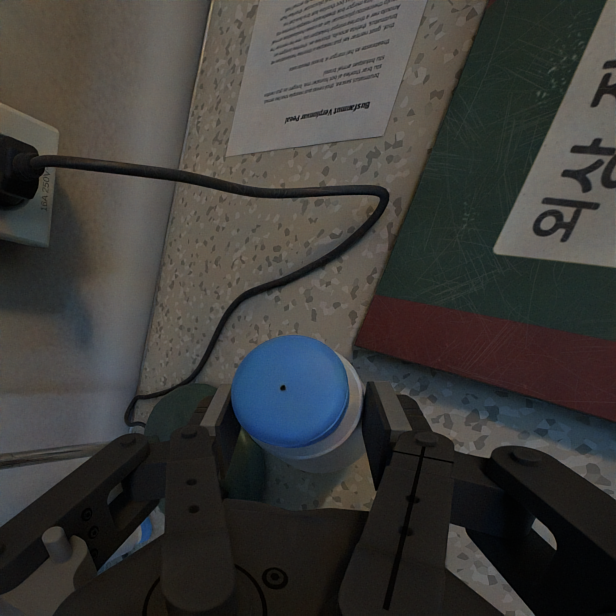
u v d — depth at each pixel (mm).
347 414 129
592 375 141
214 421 116
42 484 378
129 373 391
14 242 268
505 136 152
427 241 179
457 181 167
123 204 309
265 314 273
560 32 136
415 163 193
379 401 111
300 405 112
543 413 165
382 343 199
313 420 111
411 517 62
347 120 215
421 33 183
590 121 133
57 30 230
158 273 362
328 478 248
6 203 218
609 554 55
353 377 131
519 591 74
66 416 362
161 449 114
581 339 142
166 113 299
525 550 79
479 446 185
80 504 89
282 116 246
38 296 296
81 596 66
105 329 350
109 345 360
